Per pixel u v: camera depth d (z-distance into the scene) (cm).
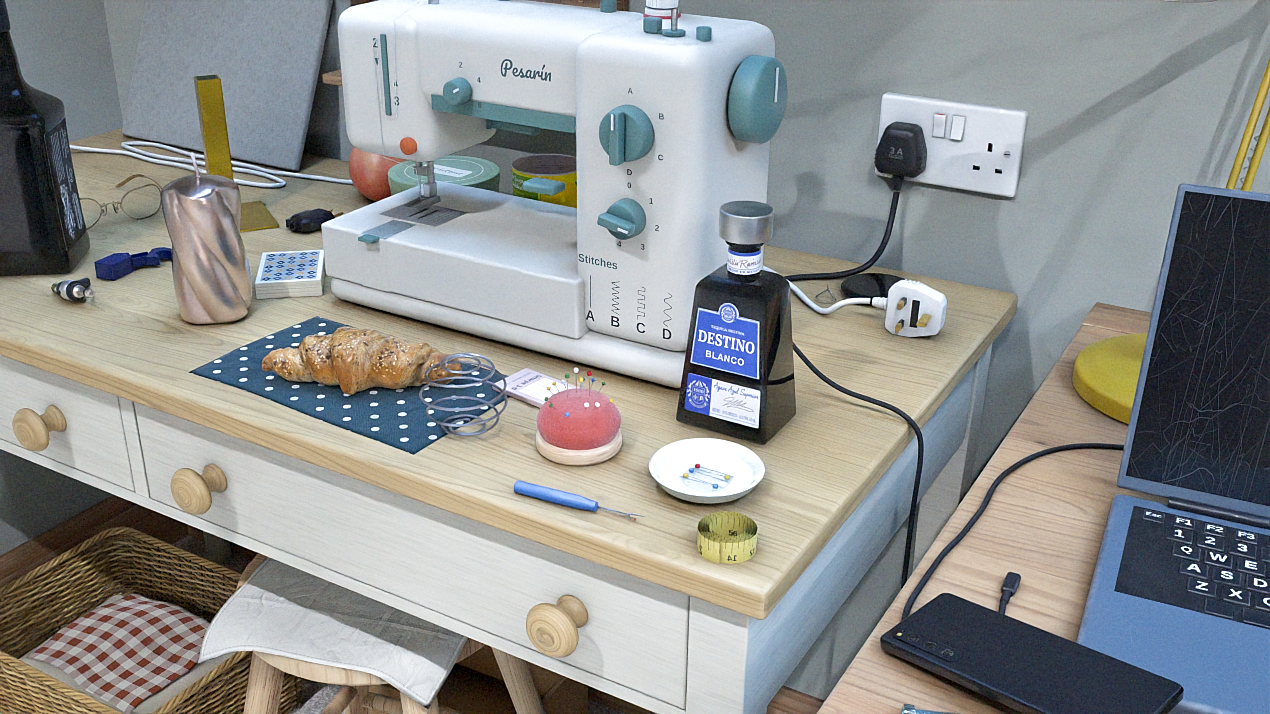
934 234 131.7
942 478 134.3
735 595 81.7
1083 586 81.4
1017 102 122.4
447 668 121.0
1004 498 91.2
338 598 128.4
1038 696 67.9
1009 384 133.5
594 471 94.3
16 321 118.8
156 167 164.6
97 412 116.5
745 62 99.2
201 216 113.2
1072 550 85.2
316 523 105.7
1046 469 95.1
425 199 122.4
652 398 105.3
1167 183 118.1
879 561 150.1
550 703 166.3
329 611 126.5
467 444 97.9
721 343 96.4
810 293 126.7
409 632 123.5
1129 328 119.3
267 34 165.0
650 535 86.5
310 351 105.1
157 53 174.4
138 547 191.7
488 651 181.5
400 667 119.2
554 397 96.2
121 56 186.9
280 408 103.1
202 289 116.1
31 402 121.8
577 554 87.8
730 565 83.3
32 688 163.4
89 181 158.9
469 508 91.8
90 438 118.7
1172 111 115.6
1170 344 86.6
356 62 113.6
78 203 133.0
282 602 127.7
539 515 88.8
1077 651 71.1
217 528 113.4
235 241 116.0
